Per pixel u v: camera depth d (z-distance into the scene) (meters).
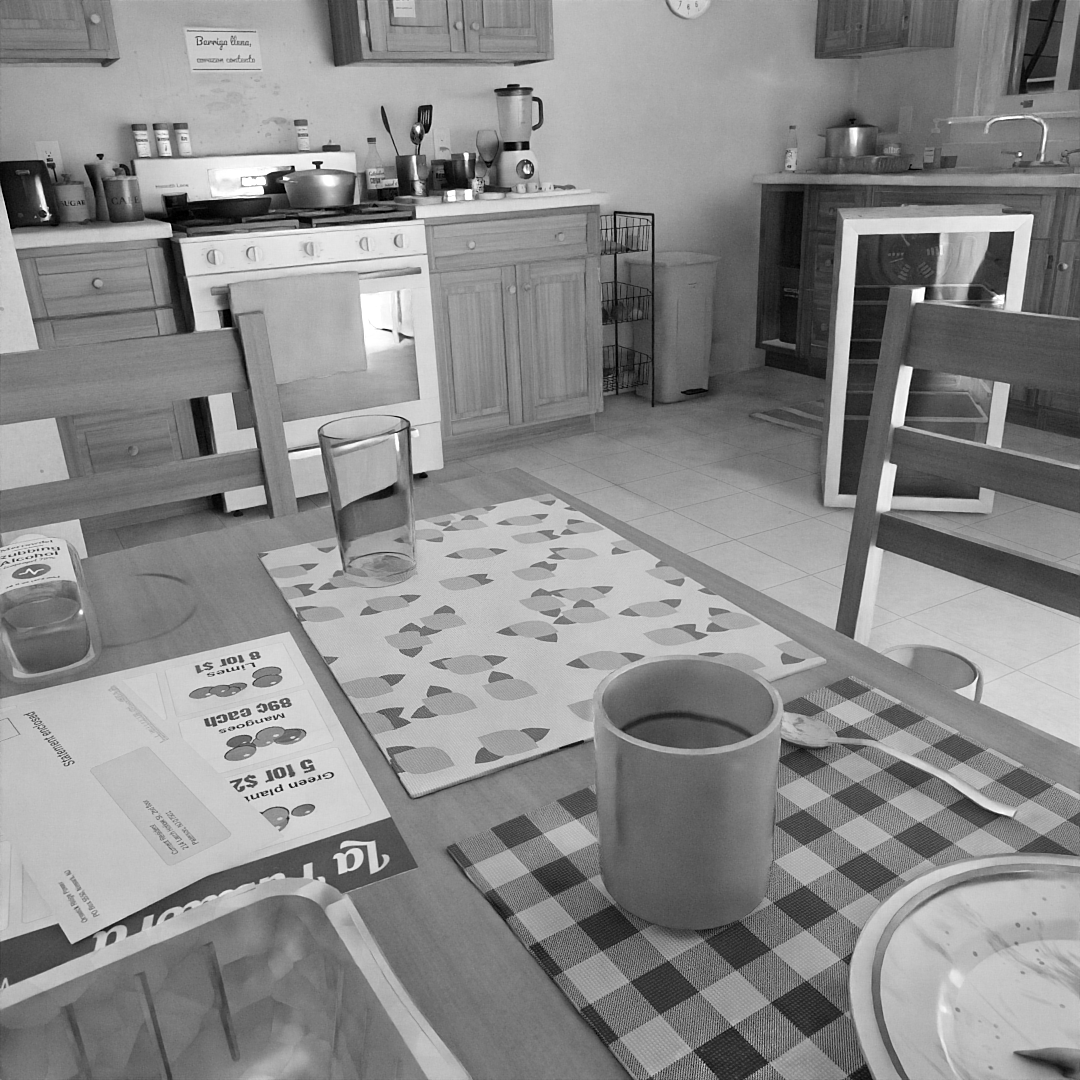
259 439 1.222
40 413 1.110
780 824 0.492
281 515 1.252
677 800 0.398
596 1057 0.374
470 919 0.444
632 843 0.417
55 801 0.536
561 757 0.559
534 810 0.511
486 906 0.451
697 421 4.028
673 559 0.817
